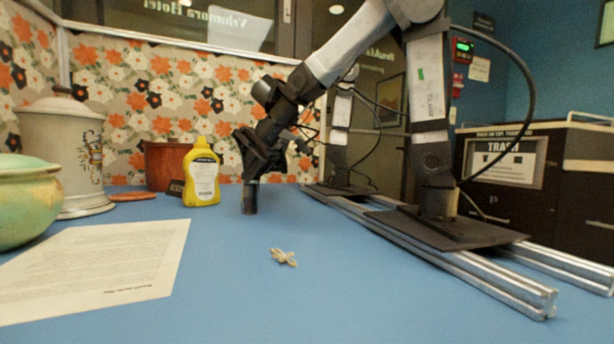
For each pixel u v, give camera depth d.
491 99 1.734
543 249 0.351
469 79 1.630
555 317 0.245
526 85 1.671
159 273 0.301
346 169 0.778
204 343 0.197
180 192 0.737
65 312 0.227
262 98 0.537
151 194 0.712
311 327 0.219
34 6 0.697
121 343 0.194
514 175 1.249
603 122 1.325
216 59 0.986
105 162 0.895
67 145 0.492
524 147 1.208
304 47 1.259
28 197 0.333
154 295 0.257
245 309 0.240
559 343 0.211
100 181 0.562
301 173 1.166
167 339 0.200
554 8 1.533
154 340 0.198
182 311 0.234
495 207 1.316
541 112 1.595
